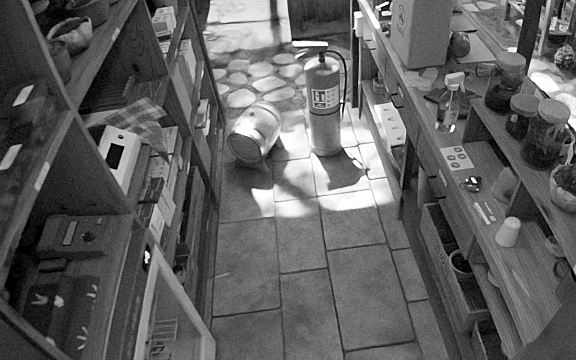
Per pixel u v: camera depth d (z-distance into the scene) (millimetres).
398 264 2023
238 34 4036
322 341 1790
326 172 2536
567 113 896
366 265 2037
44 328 948
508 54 1093
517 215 1118
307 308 1907
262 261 2116
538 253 1035
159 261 1274
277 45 3779
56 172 1059
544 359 769
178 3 2293
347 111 2989
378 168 2513
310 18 3661
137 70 1740
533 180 987
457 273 1601
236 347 1810
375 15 2061
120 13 1330
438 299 1731
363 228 2200
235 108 3129
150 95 1656
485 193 1196
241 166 2640
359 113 2840
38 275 1070
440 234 1722
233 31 4096
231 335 1852
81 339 910
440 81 1625
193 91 2313
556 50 3077
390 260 2044
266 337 1828
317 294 1952
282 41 3834
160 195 1536
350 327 1822
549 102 929
